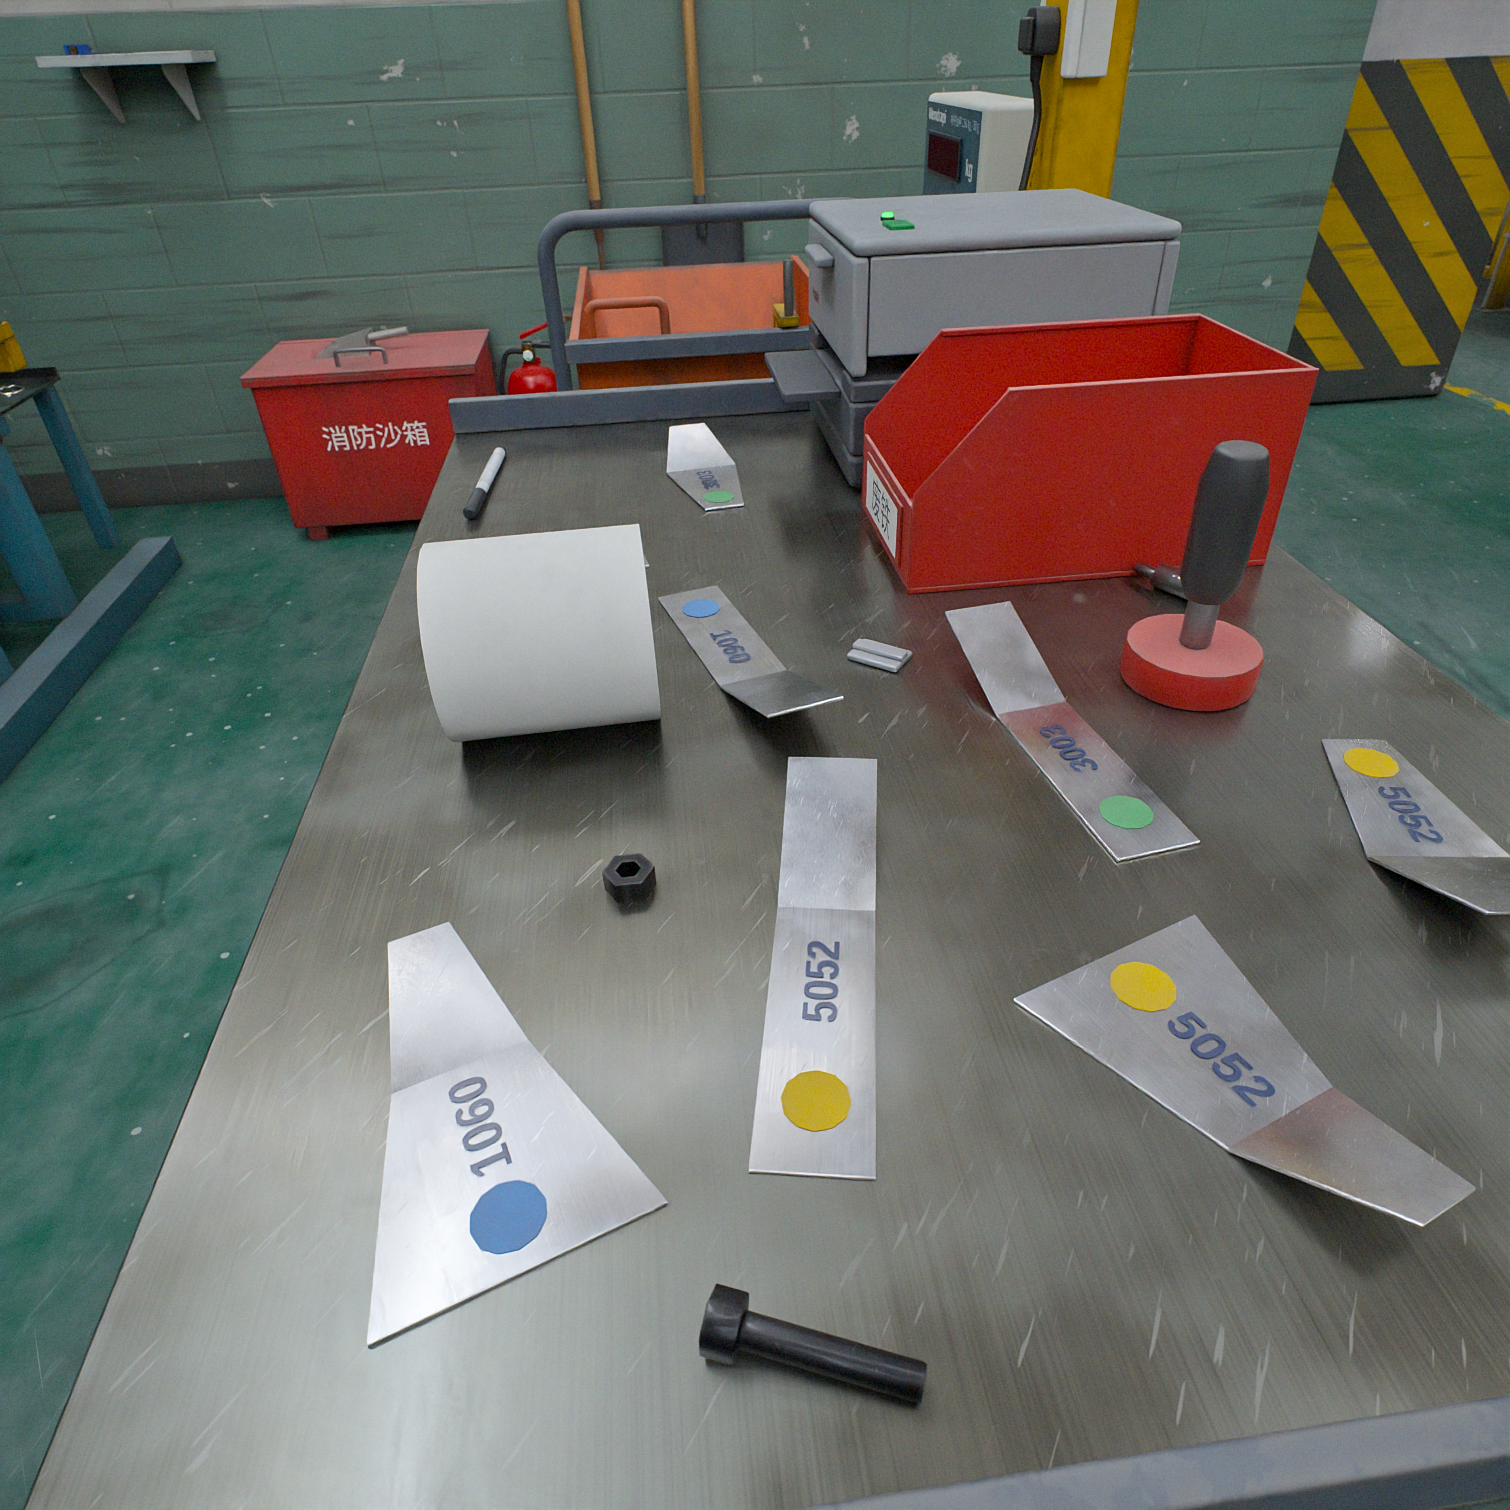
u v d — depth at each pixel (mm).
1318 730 509
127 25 2410
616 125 2647
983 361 711
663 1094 345
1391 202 3151
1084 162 893
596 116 2630
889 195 2821
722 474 823
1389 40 2895
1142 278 719
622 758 507
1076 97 864
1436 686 539
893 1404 265
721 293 2231
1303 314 3318
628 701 488
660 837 456
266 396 2567
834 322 777
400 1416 266
